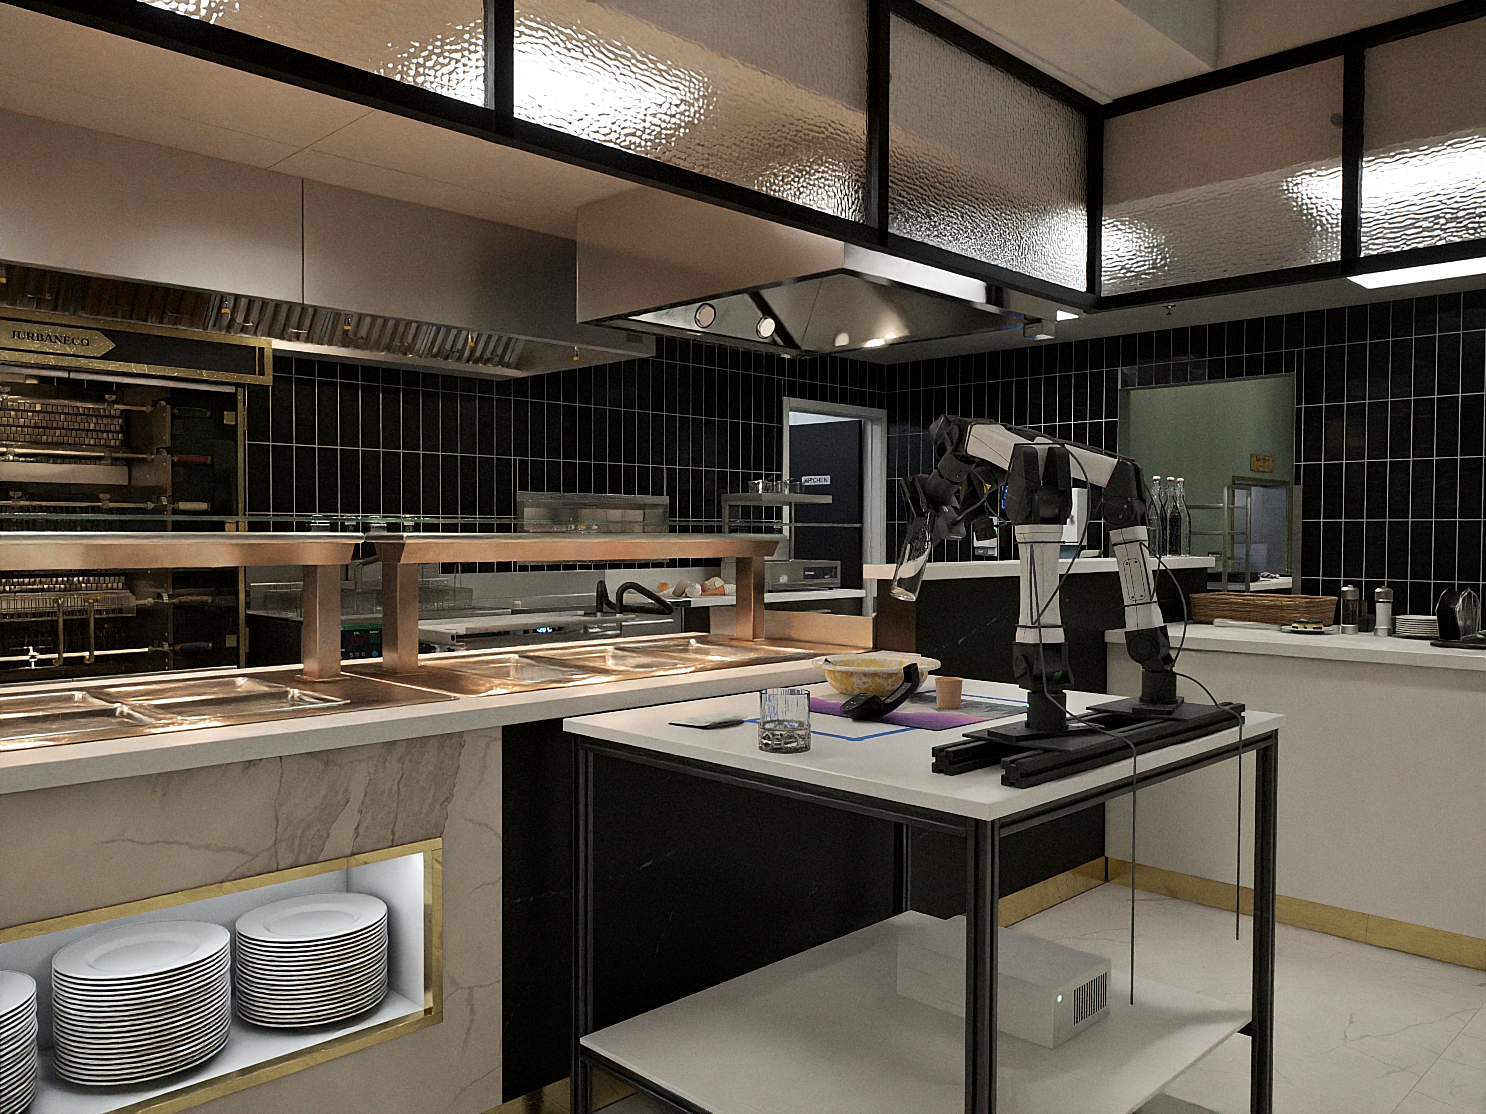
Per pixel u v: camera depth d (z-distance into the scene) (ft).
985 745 5.961
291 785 6.382
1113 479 7.074
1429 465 18.402
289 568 15.876
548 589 19.567
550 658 9.761
